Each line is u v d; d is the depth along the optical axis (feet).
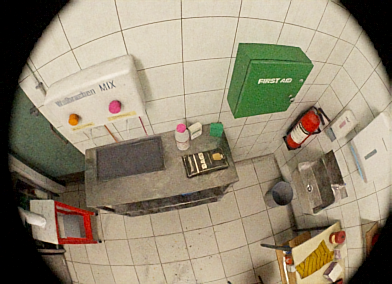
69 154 3.919
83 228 4.398
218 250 5.205
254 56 1.903
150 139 3.432
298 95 3.428
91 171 3.125
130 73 1.680
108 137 3.213
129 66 1.665
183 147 3.292
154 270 4.755
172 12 1.459
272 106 2.802
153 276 4.649
